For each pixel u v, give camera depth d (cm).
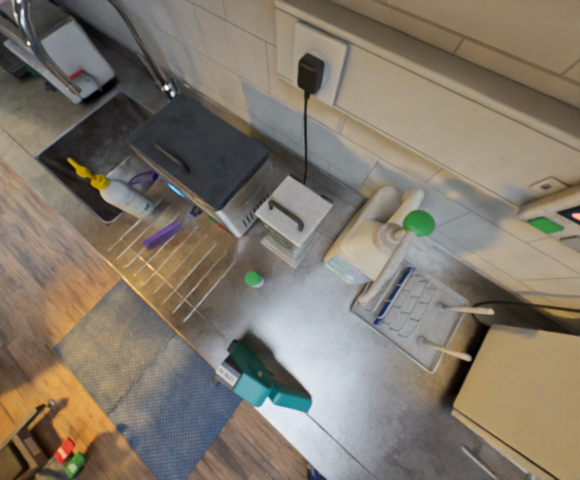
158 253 57.0
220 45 44.5
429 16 22.0
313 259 55.4
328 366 48.1
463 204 37.0
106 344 132.5
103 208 70.5
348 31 24.5
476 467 42.2
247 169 39.2
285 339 50.0
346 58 26.6
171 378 126.0
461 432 43.9
